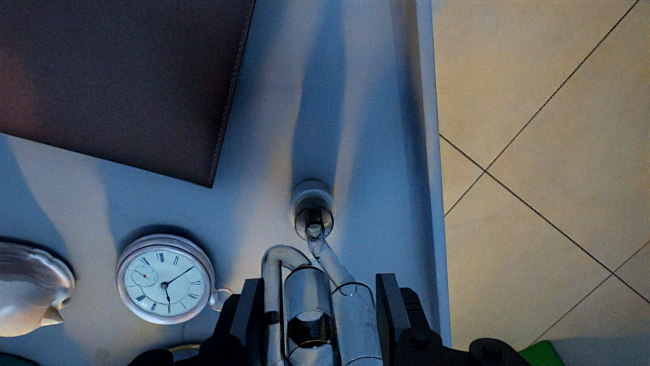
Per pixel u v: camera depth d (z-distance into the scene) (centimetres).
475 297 151.4
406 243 26.8
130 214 24.5
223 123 21.3
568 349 166.8
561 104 121.1
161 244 24.1
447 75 115.1
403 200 25.4
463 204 133.8
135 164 22.0
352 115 22.8
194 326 28.6
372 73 21.9
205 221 25.1
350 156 23.9
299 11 20.3
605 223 140.9
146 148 21.6
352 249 26.7
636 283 153.8
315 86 22.0
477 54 113.1
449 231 138.0
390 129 23.3
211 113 21.0
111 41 19.2
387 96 22.5
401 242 26.7
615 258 147.9
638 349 169.7
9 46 19.0
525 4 108.3
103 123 20.9
